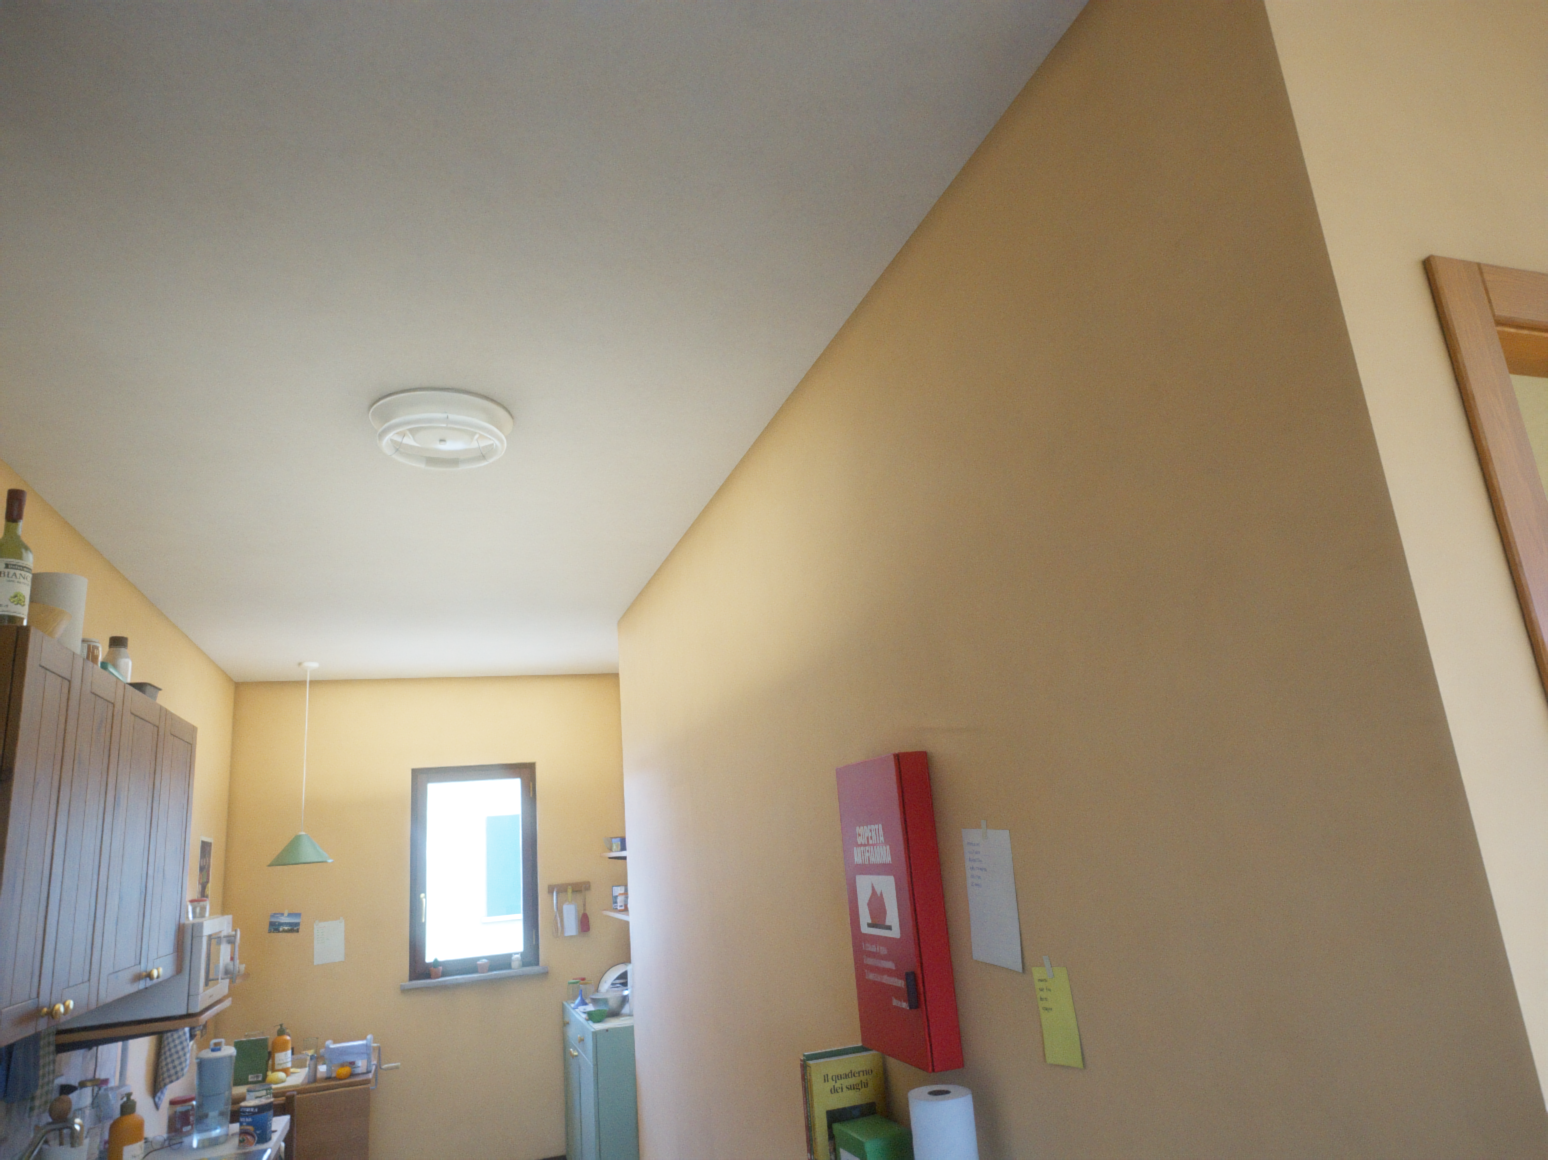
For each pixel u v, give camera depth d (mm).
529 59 1373
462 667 5547
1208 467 1139
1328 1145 981
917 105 1522
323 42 1317
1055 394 1420
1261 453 1066
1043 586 1444
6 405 2205
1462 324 1007
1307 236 1012
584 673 6042
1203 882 1142
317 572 3600
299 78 1372
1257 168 1074
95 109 1397
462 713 5764
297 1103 4272
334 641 4679
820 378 2283
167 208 1612
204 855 4710
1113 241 1301
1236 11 1104
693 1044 3338
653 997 3939
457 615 4386
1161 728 1209
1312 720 1002
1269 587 1055
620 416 2522
